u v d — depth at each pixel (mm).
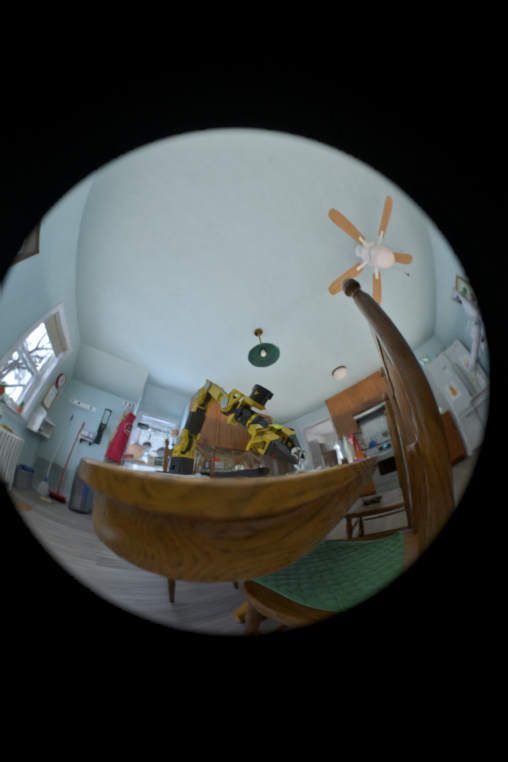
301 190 573
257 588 147
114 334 1717
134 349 1979
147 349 2000
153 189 519
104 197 407
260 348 1575
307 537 94
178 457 529
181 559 61
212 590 350
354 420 2597
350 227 638
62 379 1435
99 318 1471
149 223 776
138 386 2341
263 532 86
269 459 426
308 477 101
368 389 2535
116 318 1526
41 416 931
